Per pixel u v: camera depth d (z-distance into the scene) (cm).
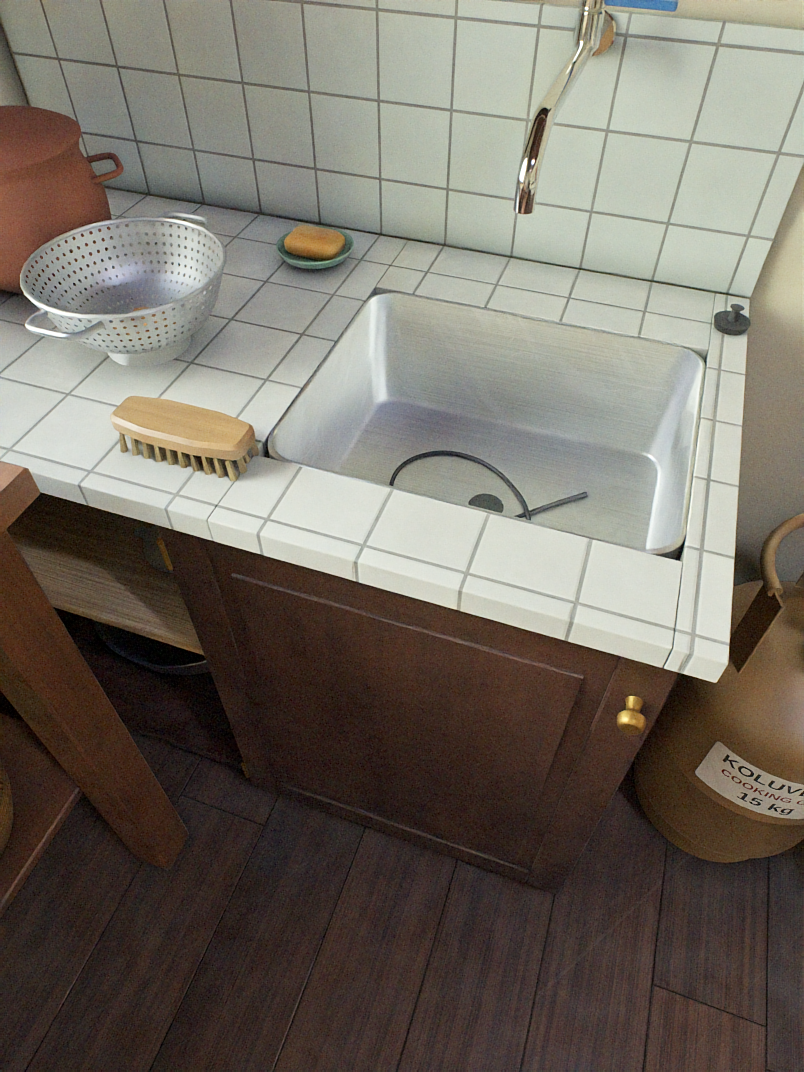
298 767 115.5
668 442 98.6
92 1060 108.5
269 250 105.6
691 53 81.3
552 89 67.1
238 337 90.8
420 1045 110.1
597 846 129.7
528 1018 112.5
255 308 95.3
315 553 68.2
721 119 84.7
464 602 65.9
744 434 115.0
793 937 120.2
